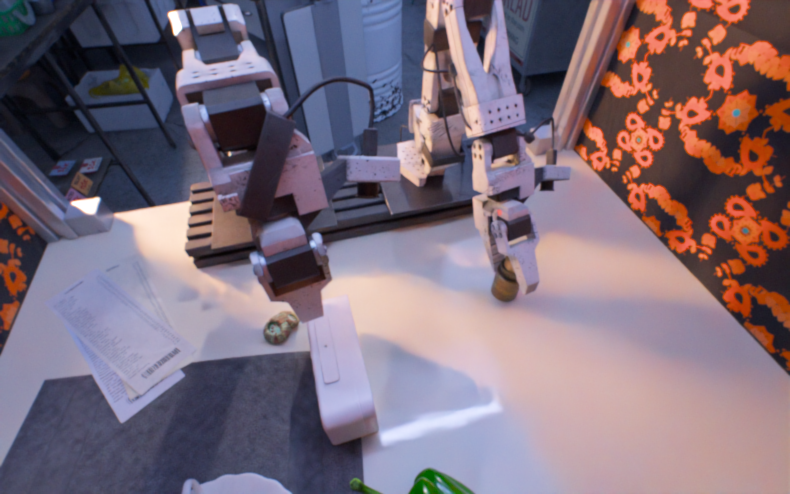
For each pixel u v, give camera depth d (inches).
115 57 109.48
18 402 15.26
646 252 20.77
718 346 17.20
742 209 16.76
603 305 18.54
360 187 9.95
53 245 20.59
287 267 8.92
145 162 81.18
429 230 21.65
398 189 21.14
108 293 18.56
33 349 16.72
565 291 19.05
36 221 19.50
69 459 13.82
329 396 12.64
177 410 14.97
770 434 14.81
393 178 9.65
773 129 15.01
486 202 16.50
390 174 9.60
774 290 16.20
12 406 15.15
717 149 17.25
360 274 19.58
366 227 20.88
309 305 10.60
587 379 16.14
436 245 20.92
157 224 21.70
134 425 14.59
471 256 20.44
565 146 26.71
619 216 22.57
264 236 8.60
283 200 8.87
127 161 81.33
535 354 16.85
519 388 15.86
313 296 10.35
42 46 49.10
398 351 16.86
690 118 18.16
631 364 16.60
